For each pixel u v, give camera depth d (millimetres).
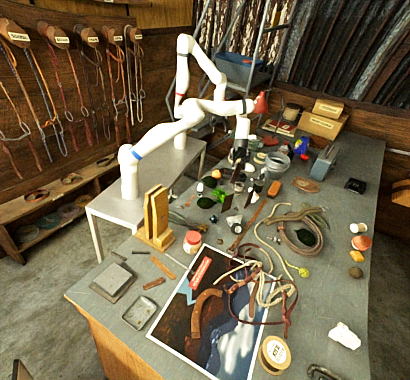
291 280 1102
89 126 2167
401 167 2432
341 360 900
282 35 2437
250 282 1066
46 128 1873
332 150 1758
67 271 2022
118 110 2363
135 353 827
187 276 1048
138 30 2035
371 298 2197
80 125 2093
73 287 961
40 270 2008
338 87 2422
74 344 1667
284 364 804
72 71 1865
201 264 1100
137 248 1124
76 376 1562
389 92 2277
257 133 2189
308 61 2426
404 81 2200
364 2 2124
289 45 2444
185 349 846
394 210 2642
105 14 1921
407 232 2697
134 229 1369
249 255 1173
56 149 2003
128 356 1050
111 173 2636
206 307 961
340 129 2271
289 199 1535
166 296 975
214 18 2675
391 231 2765
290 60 2502
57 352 1635
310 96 2490
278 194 1560
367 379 881
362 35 2188
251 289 1042
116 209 1420
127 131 2482
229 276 1074
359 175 1849
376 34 2107
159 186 1001
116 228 2403
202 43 2879
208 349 857
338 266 1195
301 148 1944
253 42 2543
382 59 2193
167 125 1221
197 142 2133
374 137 2401
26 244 1973
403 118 2245
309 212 1407
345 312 1027
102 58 2017
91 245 2227
